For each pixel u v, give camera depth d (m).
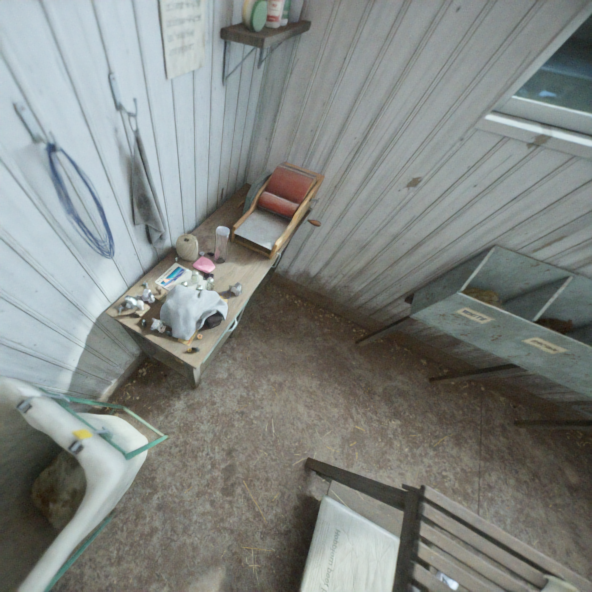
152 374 1.559
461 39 0.678
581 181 0.764
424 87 0.781
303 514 1.235
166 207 0.890
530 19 0.606
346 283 1.607
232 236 1.073
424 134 0.865
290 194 1.036
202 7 0.574
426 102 0.804
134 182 0.672
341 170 1.095
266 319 1.834
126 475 0.805
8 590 0.571
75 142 0.501
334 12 0.755
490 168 0.846
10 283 0.546
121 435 0.867
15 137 0.414
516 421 1.541
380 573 0.988
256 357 1.667
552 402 1.493
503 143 0.784
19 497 0.829
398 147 0.930
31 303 0.622
